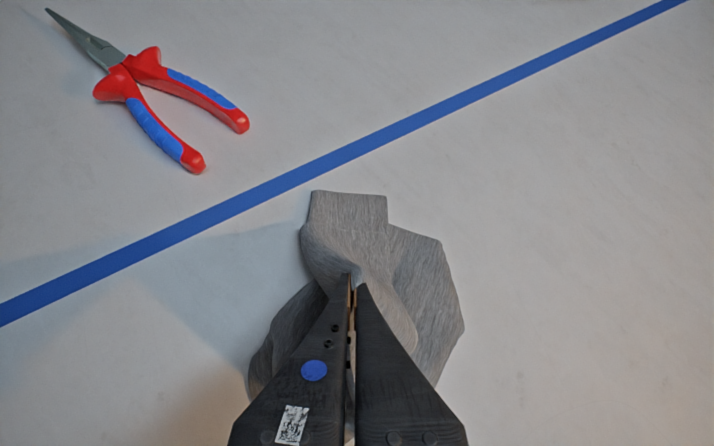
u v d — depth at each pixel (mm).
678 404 281
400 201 316
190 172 304
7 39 330
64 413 234
